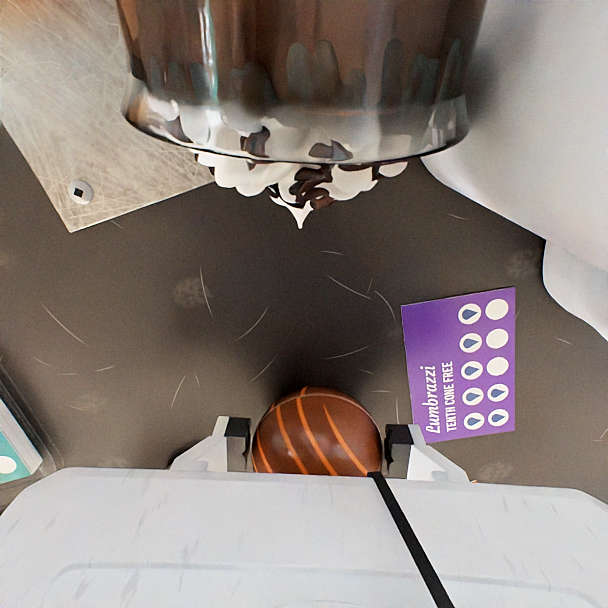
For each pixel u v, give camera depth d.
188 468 0.176
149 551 0.134
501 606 0.126
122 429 0.249
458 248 0.212
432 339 0.230
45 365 0.232
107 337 0.227
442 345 0.231
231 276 0.215
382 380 0.240
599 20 0.088
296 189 0.122
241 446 0.199
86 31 0.174
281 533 0.141
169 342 0.228
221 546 0.136
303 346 0.231
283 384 0.240
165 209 0.202
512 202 0.121
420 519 0.148
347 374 0.238
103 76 0.180
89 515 0.145
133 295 0.218
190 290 0.217
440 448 0.259
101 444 0.253
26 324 0.223
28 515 0.145
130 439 0.252
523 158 0.105
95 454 0.255
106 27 0.174
